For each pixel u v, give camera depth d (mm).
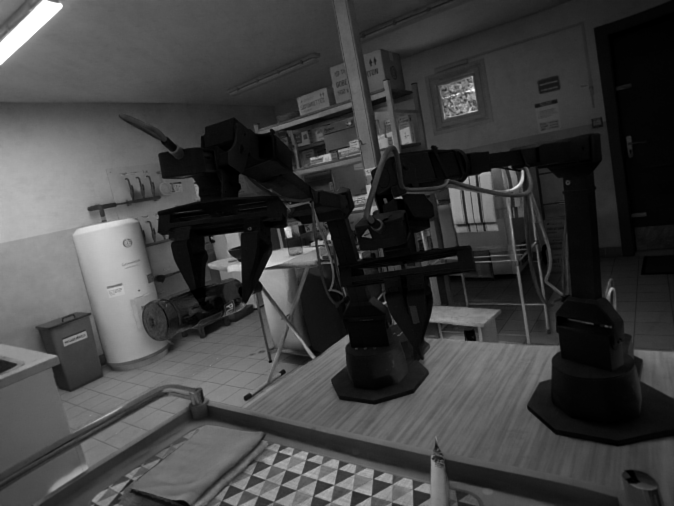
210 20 2935
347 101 2954
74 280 4013
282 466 637
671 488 561
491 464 525
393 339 993
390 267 2447
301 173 3314
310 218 832
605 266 4054
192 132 5183
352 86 2343
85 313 3776
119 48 3073
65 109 4062
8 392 1269
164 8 2609
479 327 2049
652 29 3886
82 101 4162
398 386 930
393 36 4148
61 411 1377
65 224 3990
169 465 662
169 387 860
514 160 605
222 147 561
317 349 3103
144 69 3643
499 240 4245
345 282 518
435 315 2232
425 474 565
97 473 689
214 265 2869
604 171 4189
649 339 2555
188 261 504
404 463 591
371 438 628
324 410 912
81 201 4120
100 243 3712
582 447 649
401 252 481
